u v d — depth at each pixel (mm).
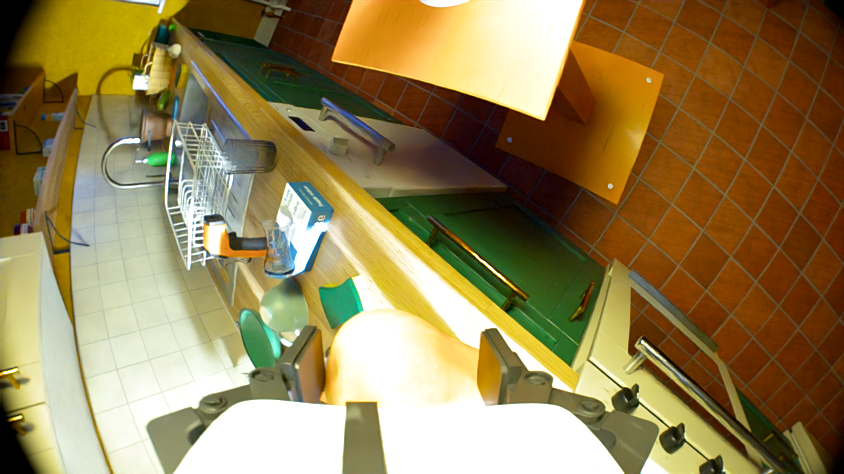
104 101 1238
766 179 720
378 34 387
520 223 932
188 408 75
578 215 1146
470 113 1328
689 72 826
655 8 835
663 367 369
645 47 898
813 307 616
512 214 968
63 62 907
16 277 229
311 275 549
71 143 852
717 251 859
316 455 53
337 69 1729
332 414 71
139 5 1144
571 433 63
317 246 517
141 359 541
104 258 655
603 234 1102
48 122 808
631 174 1017
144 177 1031
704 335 756
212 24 1683
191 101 1031
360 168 640
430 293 413
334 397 127
